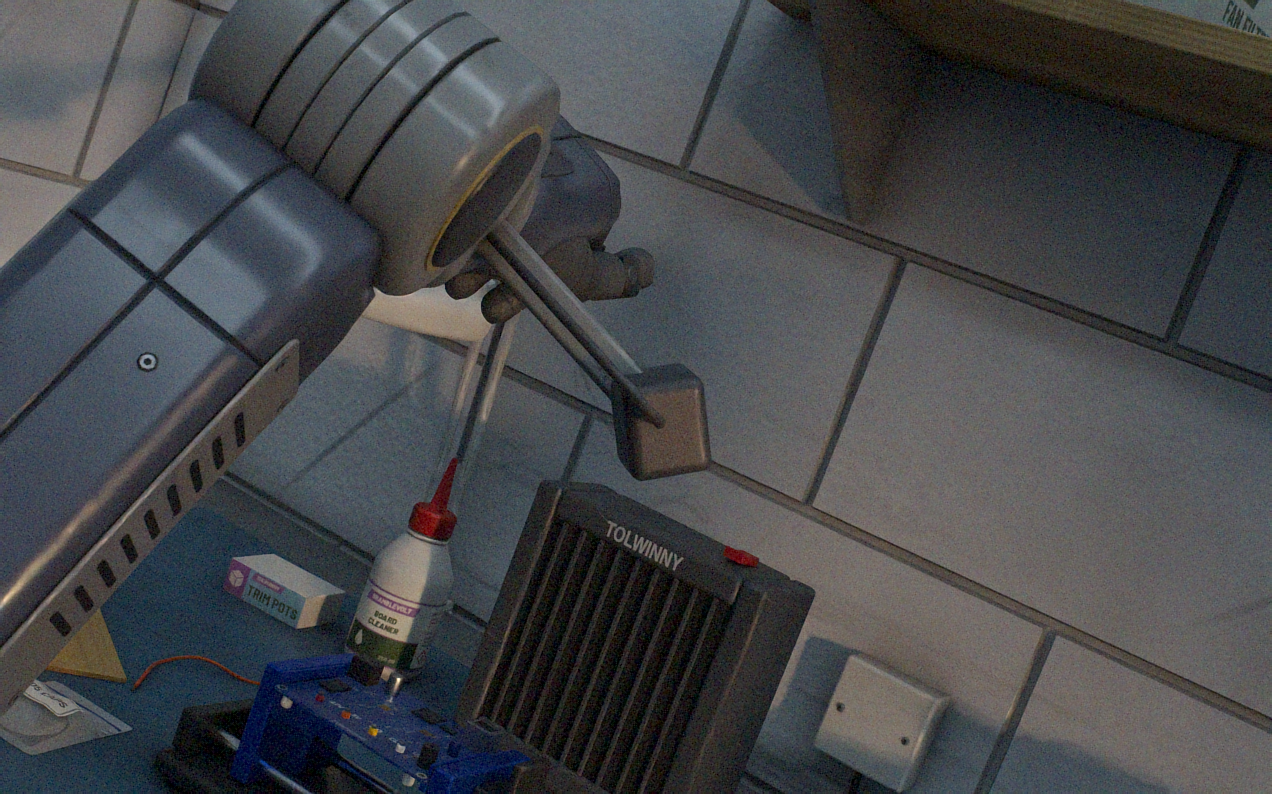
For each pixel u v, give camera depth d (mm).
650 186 1223
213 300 318
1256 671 959
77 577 305
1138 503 1008
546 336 1260
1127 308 1023
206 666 959
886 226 1117
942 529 1075
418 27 344
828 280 1137
